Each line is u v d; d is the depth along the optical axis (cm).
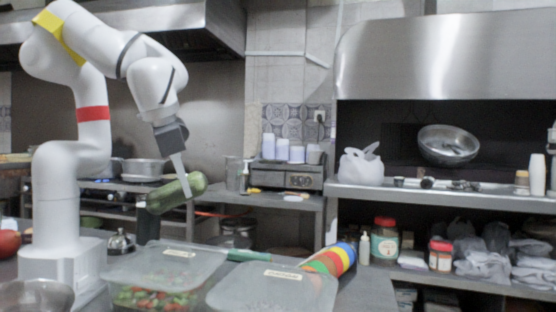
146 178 233.9
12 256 76.3
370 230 215.5
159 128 57.0
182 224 218.4
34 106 327.9
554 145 159.9
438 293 214.1
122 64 55.9
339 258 66.7
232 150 265.2
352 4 236.5
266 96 252.4
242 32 247.8
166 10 192.6
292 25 245.6
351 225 227.4
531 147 204.4
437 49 179.6
